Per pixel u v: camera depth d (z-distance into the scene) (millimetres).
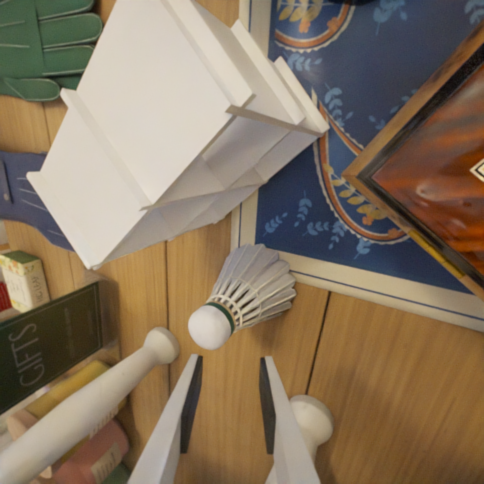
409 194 89
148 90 86
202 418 316
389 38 141
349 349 204
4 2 245
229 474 324
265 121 94
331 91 160
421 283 168
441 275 162
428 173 84
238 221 215
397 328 183
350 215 176
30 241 378
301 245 197
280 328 228
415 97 104
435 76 100
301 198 187
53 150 117
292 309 217
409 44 139
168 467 61
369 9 142
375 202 120
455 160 80
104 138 99
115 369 249
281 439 66
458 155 79
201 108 80
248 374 260
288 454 62
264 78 118
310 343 218
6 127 324
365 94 153
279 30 163
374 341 194
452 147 79
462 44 96
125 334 338
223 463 323
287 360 234
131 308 316
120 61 88
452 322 167
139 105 89
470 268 93
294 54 163
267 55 170
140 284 295
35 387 292
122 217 109
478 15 125
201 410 312
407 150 86
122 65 88
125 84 89
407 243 165
